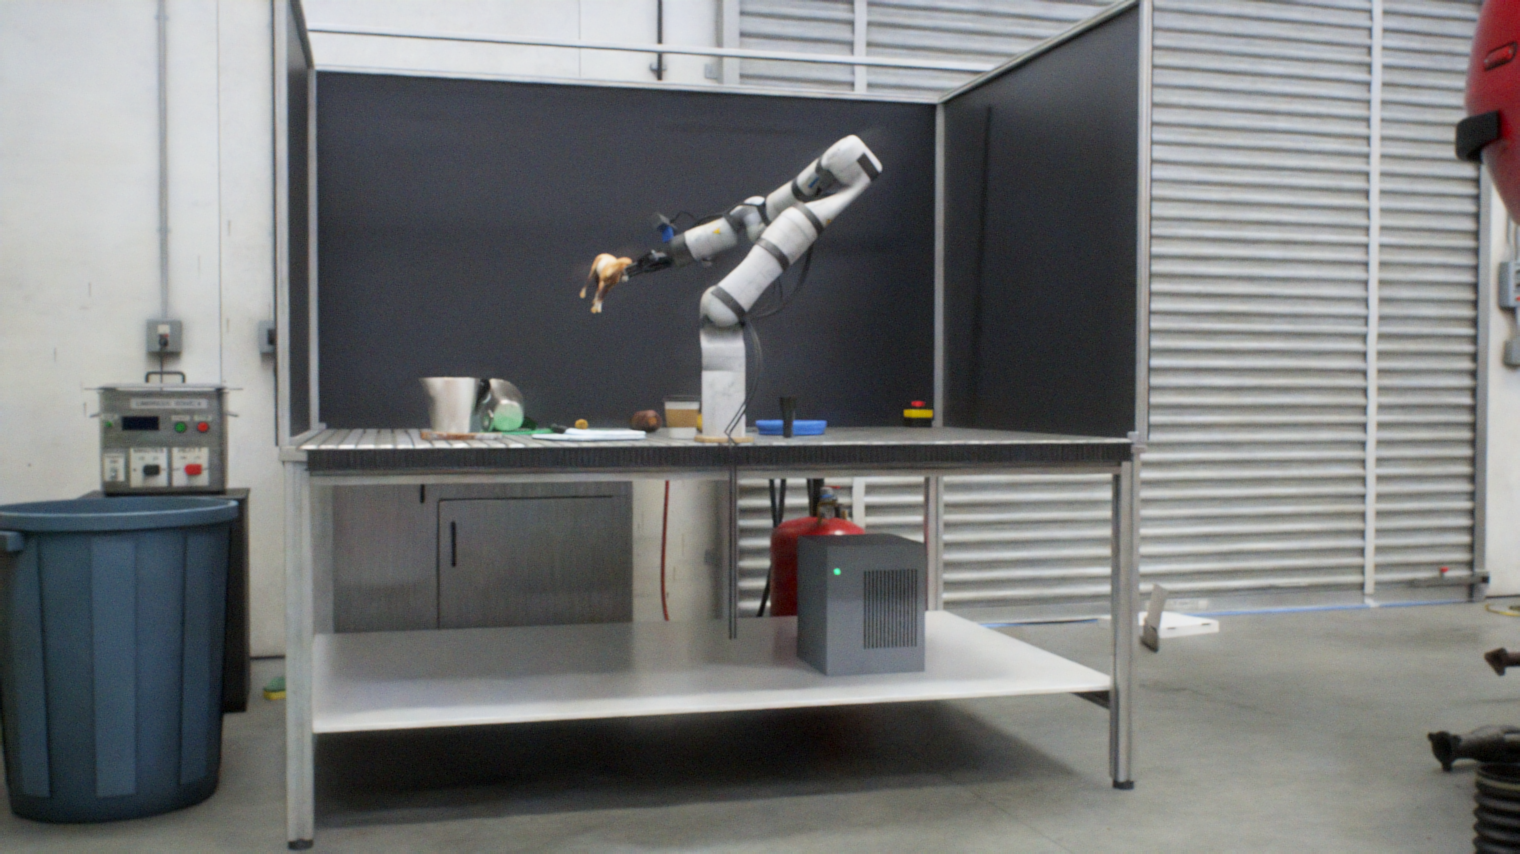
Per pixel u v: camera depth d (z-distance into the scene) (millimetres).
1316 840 3015
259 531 4993
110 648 3083
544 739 3873
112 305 4835
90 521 3042
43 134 4758
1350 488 6256
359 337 4176
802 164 4487
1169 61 5927
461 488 4614
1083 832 3066
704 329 3192
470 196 4242
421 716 3081
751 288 3131
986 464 3293
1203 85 5975
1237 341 6076
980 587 5756
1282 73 6086
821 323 4518
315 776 3498
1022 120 4016
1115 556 3401
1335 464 6237
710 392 3147
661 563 5203
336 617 4494
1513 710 4250
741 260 4449
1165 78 5933
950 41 5652
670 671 3580
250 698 4380
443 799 3304
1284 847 2968
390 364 4200
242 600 4160
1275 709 4257
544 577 4681
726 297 3117
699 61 5402
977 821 3143
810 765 3610
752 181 4450
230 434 4956
